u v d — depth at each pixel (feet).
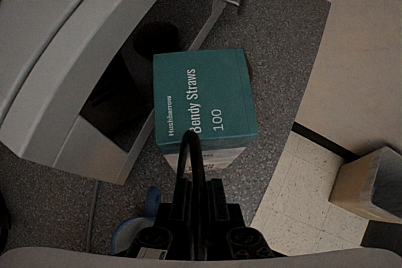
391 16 1.557
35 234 1.148
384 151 3.227
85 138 0.654
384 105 2.610
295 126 4.362
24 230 1.145
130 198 1.244
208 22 1.305
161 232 0.275
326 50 2.388
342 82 2.705
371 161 3.267
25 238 1.134
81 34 0.471
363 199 3.085
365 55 2.133
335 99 3.080
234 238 0.270
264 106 1.400
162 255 0.227
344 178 3.989
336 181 4.271
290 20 1.560
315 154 4.463
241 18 1.533
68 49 0.461
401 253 4.075
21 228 1.145
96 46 0.510
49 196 1.208
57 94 0.454
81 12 0.485
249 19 1.535
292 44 1.512
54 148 0.520
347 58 2.319
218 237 0.285
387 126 2.928
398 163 3.274
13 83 0.431
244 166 1.318
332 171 4.409
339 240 4.114
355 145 3.887
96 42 0.502
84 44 0.468
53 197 1.209
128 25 0.593
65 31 0.471
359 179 3.434
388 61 2.007
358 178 3.480
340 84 2.758
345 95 2.889
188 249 0.292
